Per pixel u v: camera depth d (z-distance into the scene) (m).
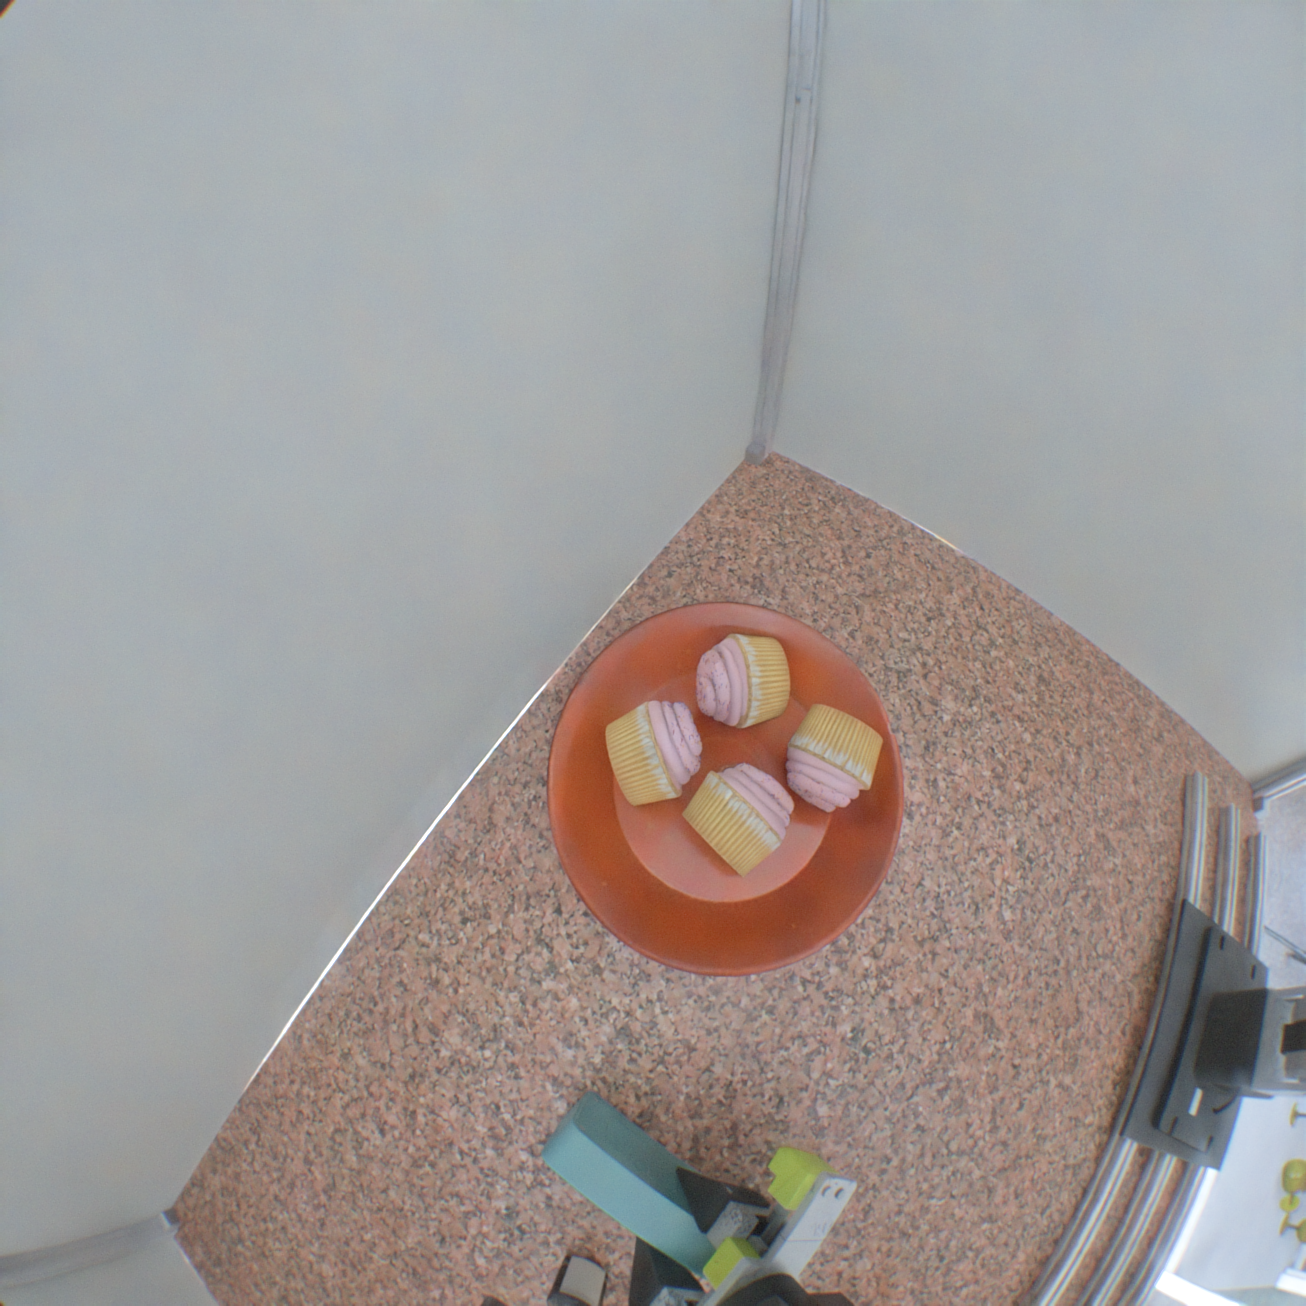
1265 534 0.175
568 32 0.095
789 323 0.374
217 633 0.125
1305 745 0.198
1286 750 0.222
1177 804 0.286
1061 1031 0.217
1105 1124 0.167
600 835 0.291
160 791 0.116
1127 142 0.100
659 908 0.267
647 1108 0.226
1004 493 0.357
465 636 0.262
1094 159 0.125
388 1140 0.200
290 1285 0.106
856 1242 0.164
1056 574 0.368
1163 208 0.113
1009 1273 0.121
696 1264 0.134
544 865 0.305
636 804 0.285
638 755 0.268
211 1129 0.160
